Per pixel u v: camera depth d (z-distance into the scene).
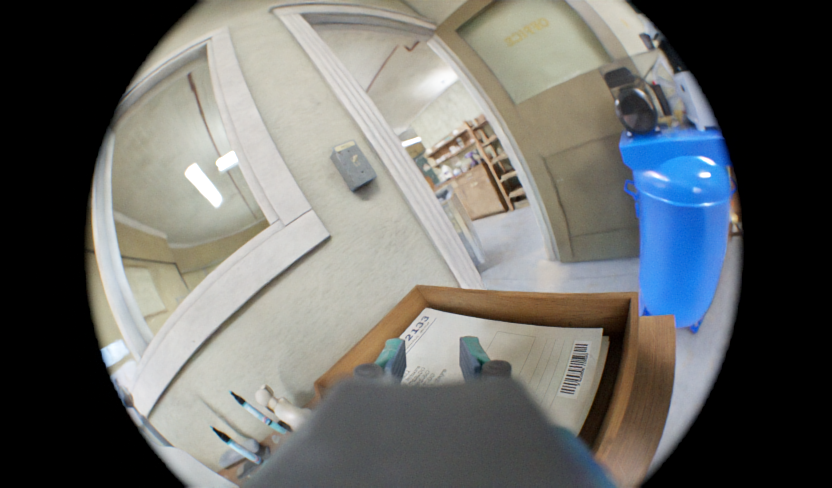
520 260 1.712
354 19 0.479
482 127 2.666
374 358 0.291
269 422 0.198
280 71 0.313
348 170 0.382
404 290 0.479
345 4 0.396
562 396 0.099
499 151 2.804
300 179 0.360
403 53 2.099
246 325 0.269
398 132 6.202
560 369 0.121
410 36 0.788
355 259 0.418
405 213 0.505
